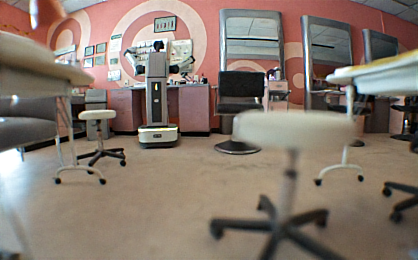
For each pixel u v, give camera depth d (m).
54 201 0.649
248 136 0.368
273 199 0.824
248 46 2.653
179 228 0.612
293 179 0.425
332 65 2.605
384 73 0.443
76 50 2.900
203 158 1.571
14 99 0.912
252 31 2.611
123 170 1.199
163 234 0.568
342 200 0.719
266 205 0.607
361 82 0.606
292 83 2.827
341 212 0.624
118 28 2.821
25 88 0.384
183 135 2.685
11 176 0.780
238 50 2.672
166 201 0.816
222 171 1.250
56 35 2.878
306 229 0.561
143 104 2.932
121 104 2.603
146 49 2.848
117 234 0.530
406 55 0.347
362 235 0.450
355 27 2.567
